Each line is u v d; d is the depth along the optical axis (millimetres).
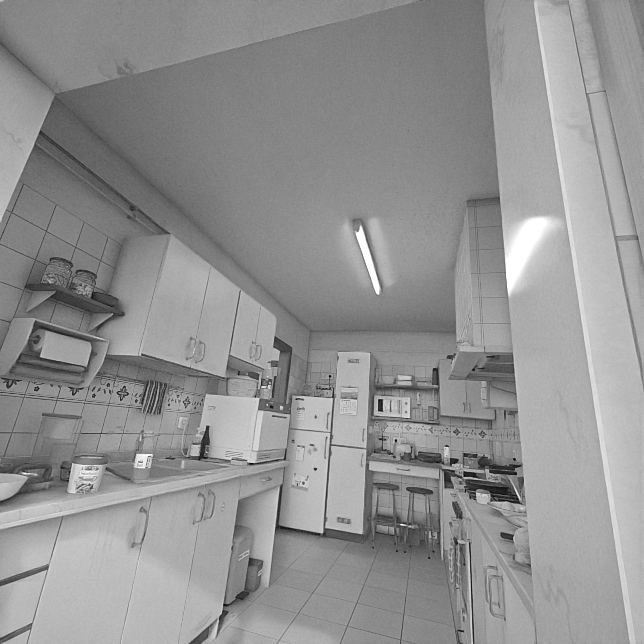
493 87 563
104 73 914
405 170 1940
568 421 275
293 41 1338
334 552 3473
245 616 2201
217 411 2574
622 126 274
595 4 317
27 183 1552
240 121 1720
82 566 1176
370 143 1780
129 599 1367
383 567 3204
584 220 271
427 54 1340
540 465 342
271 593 2526
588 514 242
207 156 1972
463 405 4165
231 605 2315
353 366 4399
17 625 988
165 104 1663
